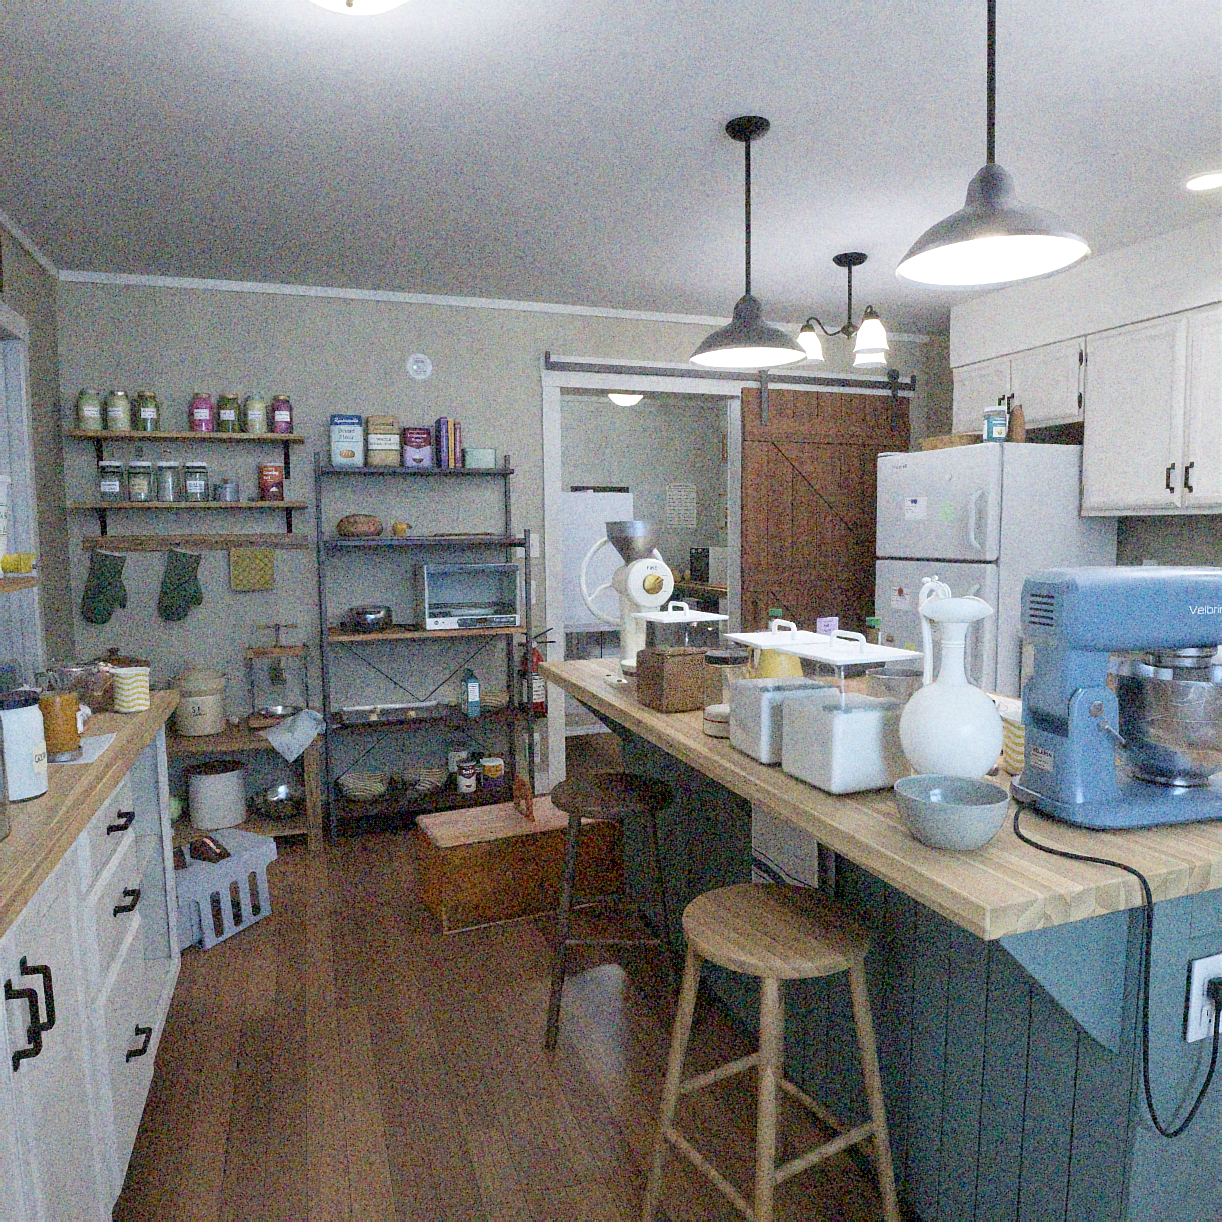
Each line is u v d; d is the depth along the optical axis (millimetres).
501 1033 2274
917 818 1128
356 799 3829
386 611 3787
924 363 4956
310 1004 2417
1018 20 1843
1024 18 1835
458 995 2466
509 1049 2202
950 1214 1447
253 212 2941
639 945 2202
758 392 4573
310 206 2899
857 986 1486
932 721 1252
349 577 4011
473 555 4193
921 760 1272
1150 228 3142
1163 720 1218
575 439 7095
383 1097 2009
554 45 1949
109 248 3266
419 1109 1966
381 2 1607
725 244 3349
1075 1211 1195
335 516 3967
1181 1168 1146
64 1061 1270
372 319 3947
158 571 3742
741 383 4563
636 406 7244
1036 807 1262
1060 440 4098
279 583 3912
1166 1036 1100
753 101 2217
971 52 1975
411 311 4001
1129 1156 1110
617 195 2848
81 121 2248
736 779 1526
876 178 2713
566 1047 2209
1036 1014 1259
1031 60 2006
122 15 1785
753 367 2569
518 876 2936
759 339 2262
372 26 1859
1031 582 1255
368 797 3828
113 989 1566
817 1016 1834
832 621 2566
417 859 3516
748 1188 1713
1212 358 3055
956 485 3692
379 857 3539
